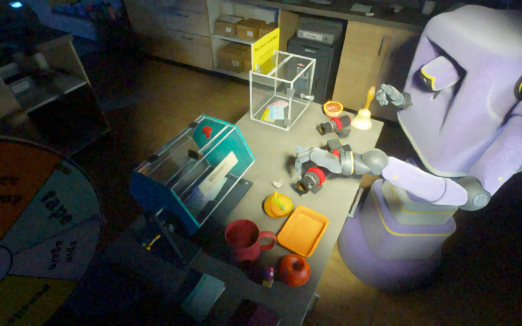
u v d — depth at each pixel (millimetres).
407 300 1481
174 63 3443
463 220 1847
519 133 663
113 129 2539
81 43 4014
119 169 2173
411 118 1050
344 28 2623
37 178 356
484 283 1544
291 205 761
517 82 690
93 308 586
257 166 912
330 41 2421
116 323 566
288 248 674
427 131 945
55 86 1976
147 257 684
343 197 822
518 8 1943
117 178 2105
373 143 999
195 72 3340
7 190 329
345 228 1619
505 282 1548
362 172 715
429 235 1276
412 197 1221
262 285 637
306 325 1395
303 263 613
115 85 3123
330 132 1018
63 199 399
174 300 612
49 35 1764
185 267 656
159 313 592
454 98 817
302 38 2525
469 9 874
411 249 1375
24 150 331
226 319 585
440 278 1566
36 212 370
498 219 1852
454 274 1582
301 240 717
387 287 1466
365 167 705
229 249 618
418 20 1999
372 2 2325
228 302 610
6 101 1622
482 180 704
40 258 399
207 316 589
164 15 2961
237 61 2988
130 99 2907
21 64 2012
